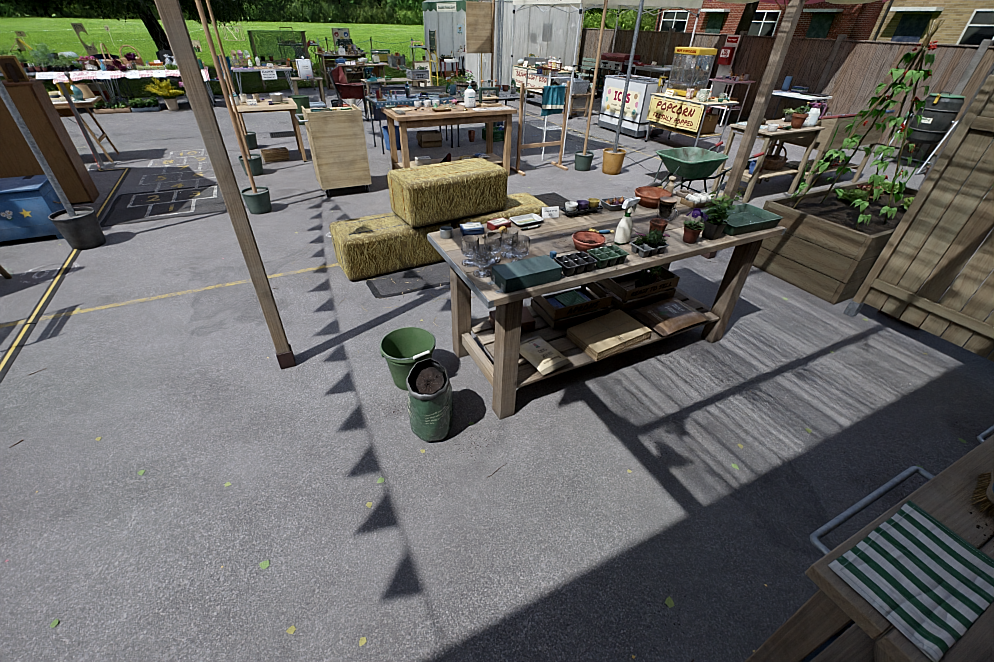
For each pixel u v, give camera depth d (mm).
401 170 3409
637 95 7359
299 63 8182
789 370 2593
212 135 1784
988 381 2548
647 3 8485
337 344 2710
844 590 777
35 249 3689
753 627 1483
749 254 2428
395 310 3036
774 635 950
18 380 2391
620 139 7591
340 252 3268
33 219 3702
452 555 1661
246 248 2076
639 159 6510
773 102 8324
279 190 5044
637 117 7475
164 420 2179
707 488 1923
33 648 1393
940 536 860
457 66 15123
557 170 5946
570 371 2546
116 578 1570
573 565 1640
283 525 1745
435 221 3382
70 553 1638
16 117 3173
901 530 869
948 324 2644
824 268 3210
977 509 913
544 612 1508
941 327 2677
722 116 9322
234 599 1521
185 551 1653
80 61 8222
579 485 1922
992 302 2451
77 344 2658
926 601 762
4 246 3724
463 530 1743
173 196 4805
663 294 2797
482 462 2012
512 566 1632
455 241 2144
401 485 1904
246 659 1381
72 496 1830
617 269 1942
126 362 2532
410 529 1742
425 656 1397
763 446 2121
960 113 6156
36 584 1548
